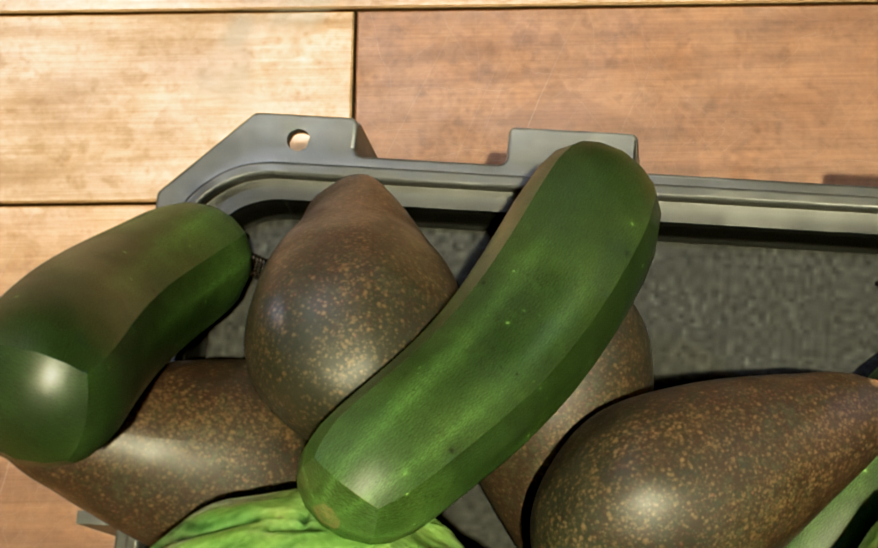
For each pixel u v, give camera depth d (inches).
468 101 30.35
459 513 24.18
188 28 30.68
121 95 30.46
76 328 18.72
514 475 22.36
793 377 21.63
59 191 30.13
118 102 30.43
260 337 21.10
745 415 20.91
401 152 30.18
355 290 20.97
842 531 22.16
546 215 20.93
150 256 21.29
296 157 24.78
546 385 20.15
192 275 21.79
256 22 30.69
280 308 21.00
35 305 18.85
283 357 20.84
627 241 21.10
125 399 19.20
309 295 20.96
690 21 30.58
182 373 22.17
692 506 20.34
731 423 20.81
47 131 30.35
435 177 24.49
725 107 30.26
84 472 21.39
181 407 21.76
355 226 21.90
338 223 22.04
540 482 22.26
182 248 21.91
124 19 30.73
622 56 30.47
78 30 30.70
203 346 25.07
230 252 22.72
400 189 24.67
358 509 18.84
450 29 30.61
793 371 24.50
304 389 20.76
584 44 30.52
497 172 24.70
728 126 30.19
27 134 30.34
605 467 20.43
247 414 21.99
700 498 20.37
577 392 22.06
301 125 24.87
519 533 22.71
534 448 22.14
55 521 29.02
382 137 30.24
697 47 30.48
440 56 30.52
